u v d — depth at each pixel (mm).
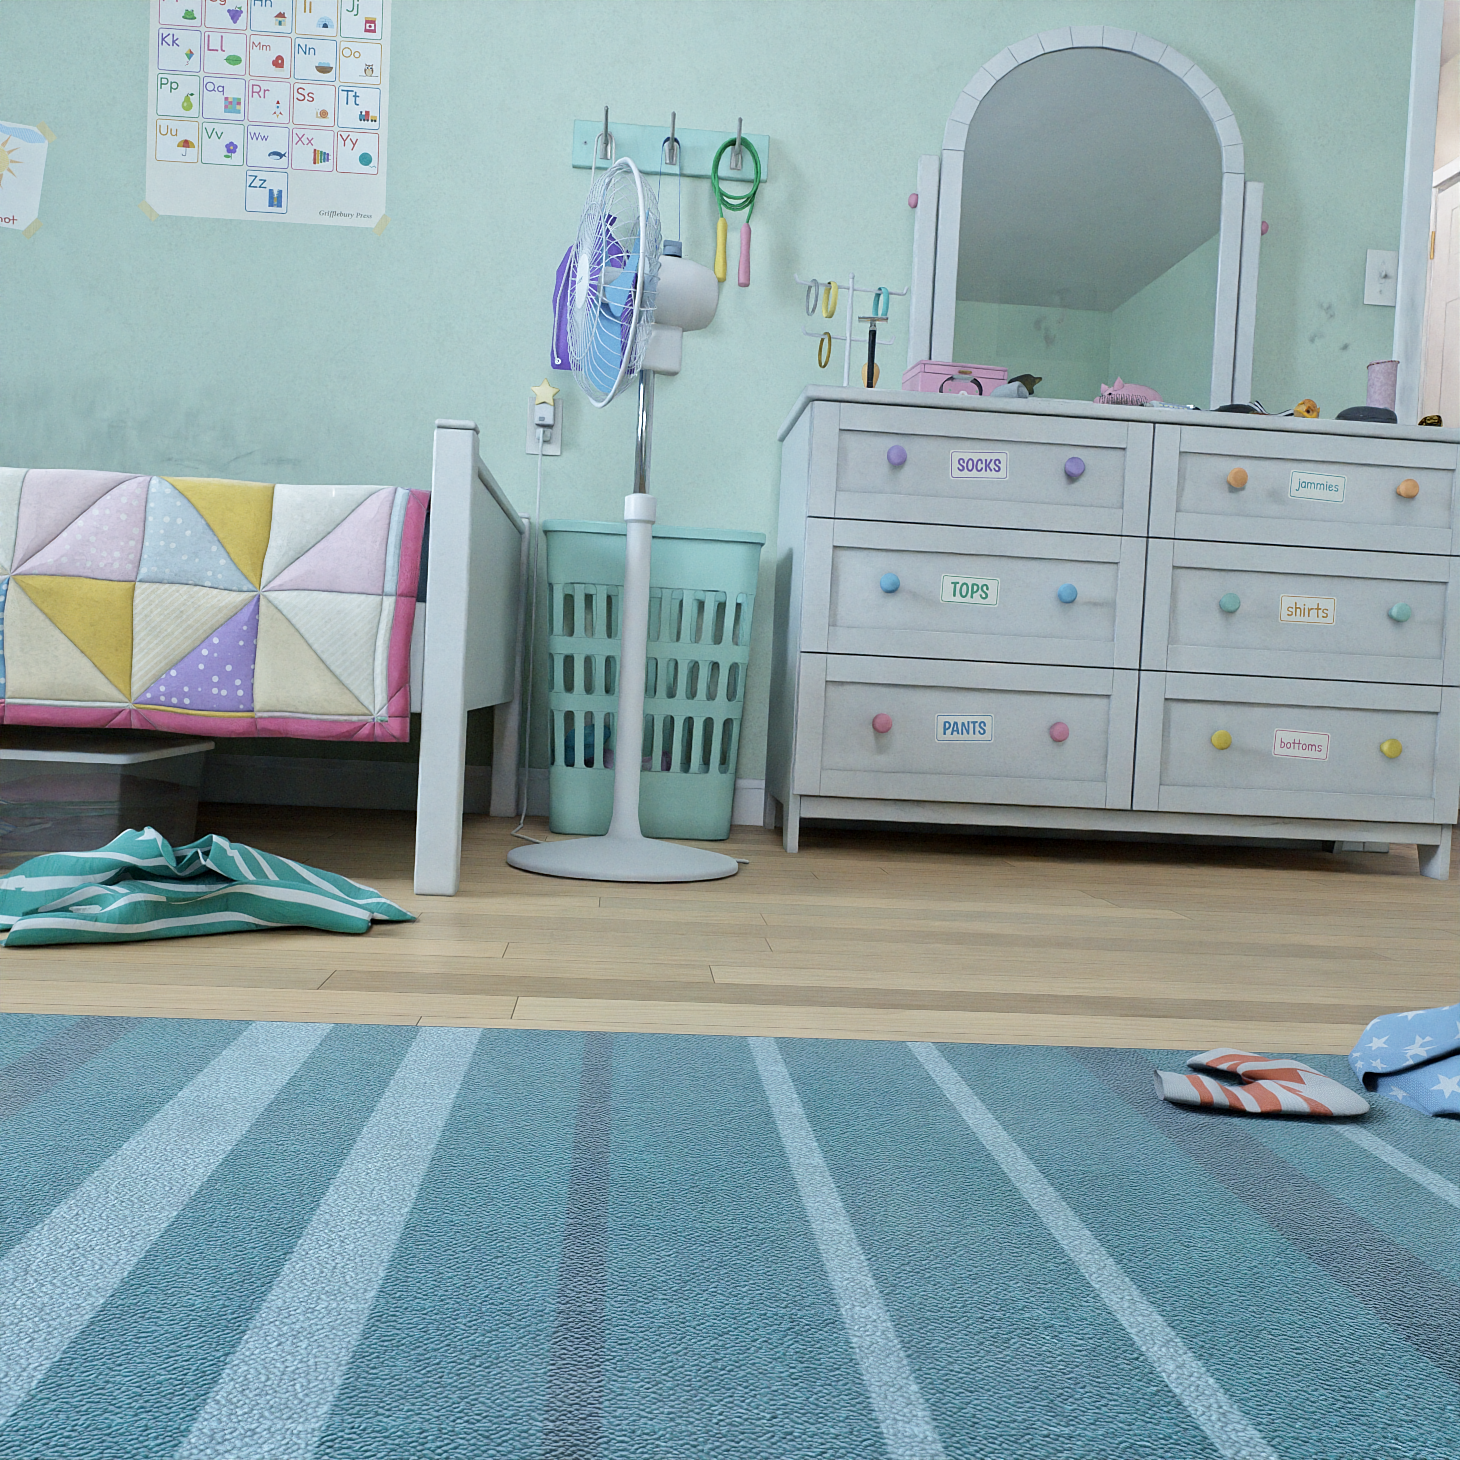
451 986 1275
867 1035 1173
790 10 2814
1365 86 2909
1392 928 1911
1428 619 2480
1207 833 2475
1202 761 2457
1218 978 1497
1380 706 2470
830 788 2400
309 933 1488
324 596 1751
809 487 2384
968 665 2412
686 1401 554
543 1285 652
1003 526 2408
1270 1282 698
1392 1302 681
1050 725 2434
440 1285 646
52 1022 1064
